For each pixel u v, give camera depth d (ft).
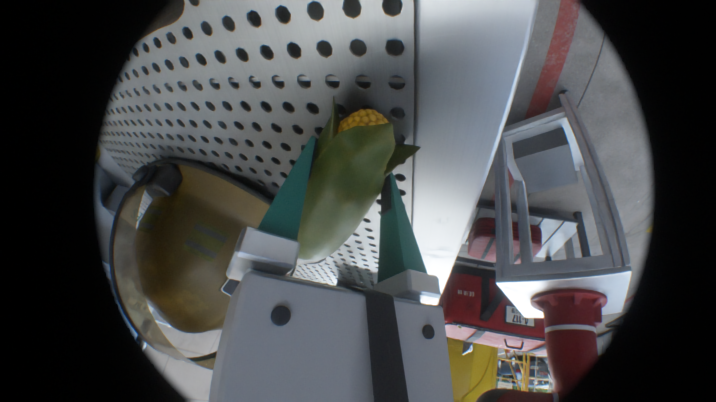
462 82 0.410
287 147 1.812
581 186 3.969
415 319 0.331
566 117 2.695
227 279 0.859
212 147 0.789
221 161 0.844
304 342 0.239
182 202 0.904
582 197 4.147
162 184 0.849
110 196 1.501
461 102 0.439
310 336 0.246
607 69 2.470
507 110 0.426
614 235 1.654
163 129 0.788
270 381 0.203
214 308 0.856
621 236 1.593
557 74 2.771
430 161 0.574
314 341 0.245
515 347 3.415
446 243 0.855
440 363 0.314
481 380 11.323
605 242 2.416
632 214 4.025
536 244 4.433
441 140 0.518
